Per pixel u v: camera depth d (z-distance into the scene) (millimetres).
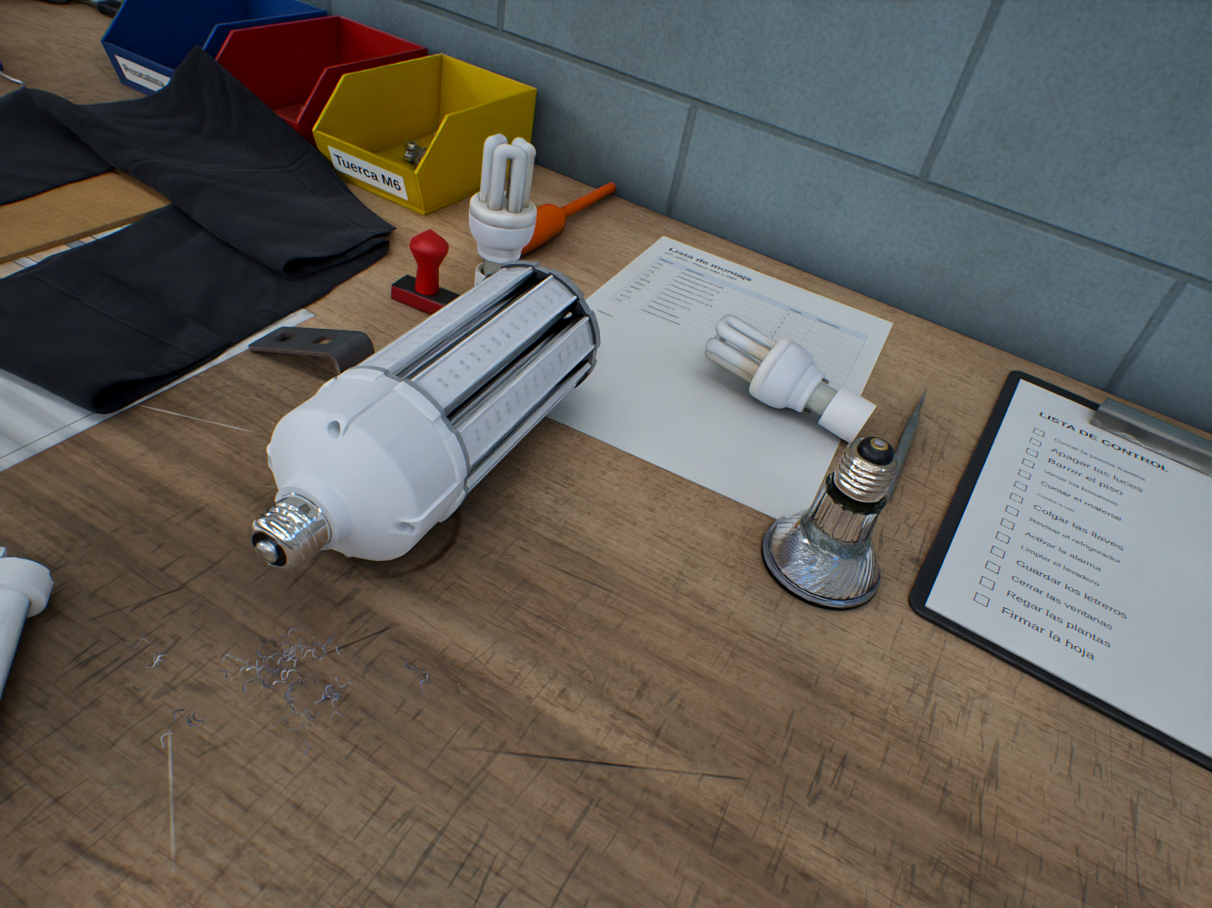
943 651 422
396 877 291
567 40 741
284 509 337
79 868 275
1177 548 519
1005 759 378
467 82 774
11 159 610
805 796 345
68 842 280
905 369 638
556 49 750
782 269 734
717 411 546
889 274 711
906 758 368
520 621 386
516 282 461
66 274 514
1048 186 624
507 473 462
